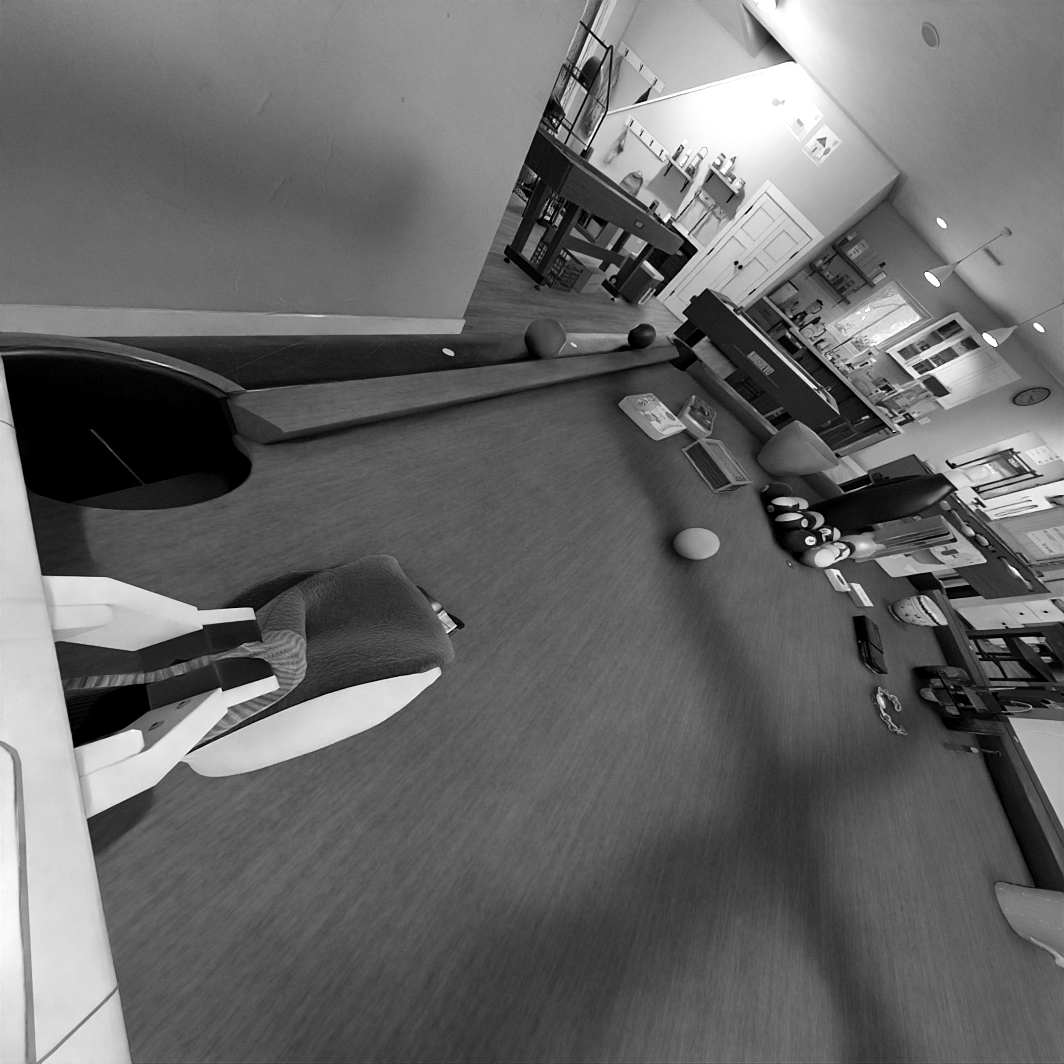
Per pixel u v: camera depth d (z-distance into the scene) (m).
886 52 2.383
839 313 4.949
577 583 0.334
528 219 2.423
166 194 0.730
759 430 0.977
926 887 0.362
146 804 0.143
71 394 0.197
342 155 0.850
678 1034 0.193
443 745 0.208
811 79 3.329
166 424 0.240
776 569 0.587
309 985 0.141
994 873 0.442
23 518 0.057
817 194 3.774
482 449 0.365
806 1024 0.231
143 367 0.196
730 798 0.294
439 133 0.934
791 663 0.456
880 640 0.612
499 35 0.831
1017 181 2.388
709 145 3.907
